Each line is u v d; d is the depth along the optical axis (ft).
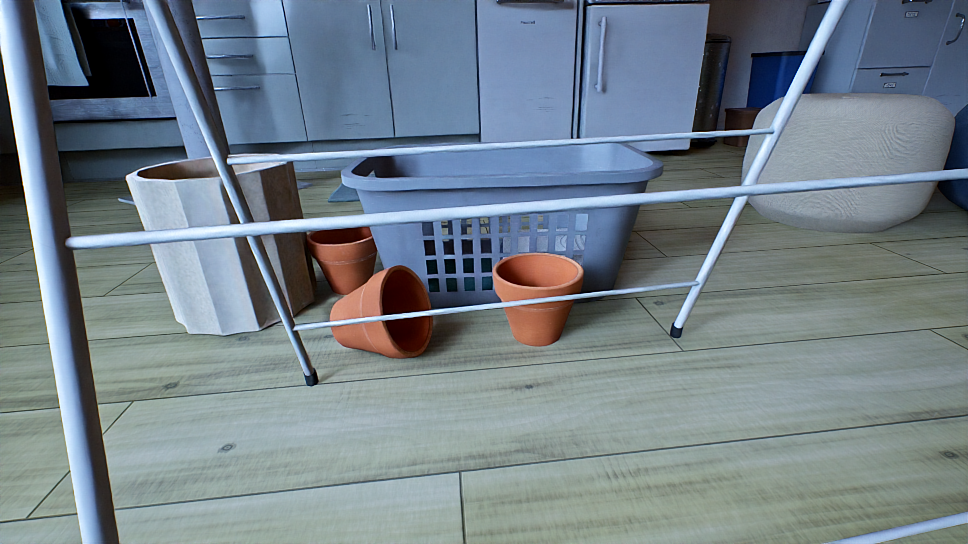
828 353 2.364
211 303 2.567
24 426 2.020
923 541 1.431
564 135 7.221
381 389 2.191
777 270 3.323
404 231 2.617
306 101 6.640
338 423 1.985
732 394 2.091
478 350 2.475
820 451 1.772
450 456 1.798
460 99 6.867
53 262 0.710
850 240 3.838
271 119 6.684
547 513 1.556
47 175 0.705
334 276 3.036
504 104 6.930
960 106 8.184
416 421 1.983
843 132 3.600
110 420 2.041
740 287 3.087
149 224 2.514
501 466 1.746
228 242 2.466
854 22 7.693
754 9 8.602
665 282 3.189
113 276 3.548
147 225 2.545
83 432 0.733
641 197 0.877
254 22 6.177
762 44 8.875
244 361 2.438
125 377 2.334
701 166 6.787
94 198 5.943
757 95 8.606
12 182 6.824
